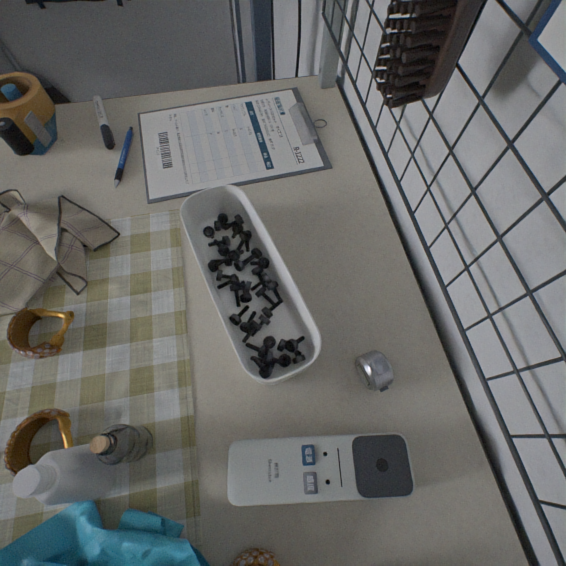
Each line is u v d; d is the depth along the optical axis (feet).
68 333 1.528
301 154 1.996
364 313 1.579
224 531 1.216
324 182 1.920
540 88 0.892
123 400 1.404
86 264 1.681
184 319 1.558
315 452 1.207
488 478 1.290
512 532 1.217
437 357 1.491
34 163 1.978
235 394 1.421
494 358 1.247
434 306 1.609
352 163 1.984
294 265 1.688
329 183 1.917
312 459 1.190
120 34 5.067
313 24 2.732
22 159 1.992
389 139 1.777
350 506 1.250
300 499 1.145
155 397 1.410
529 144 0.952
